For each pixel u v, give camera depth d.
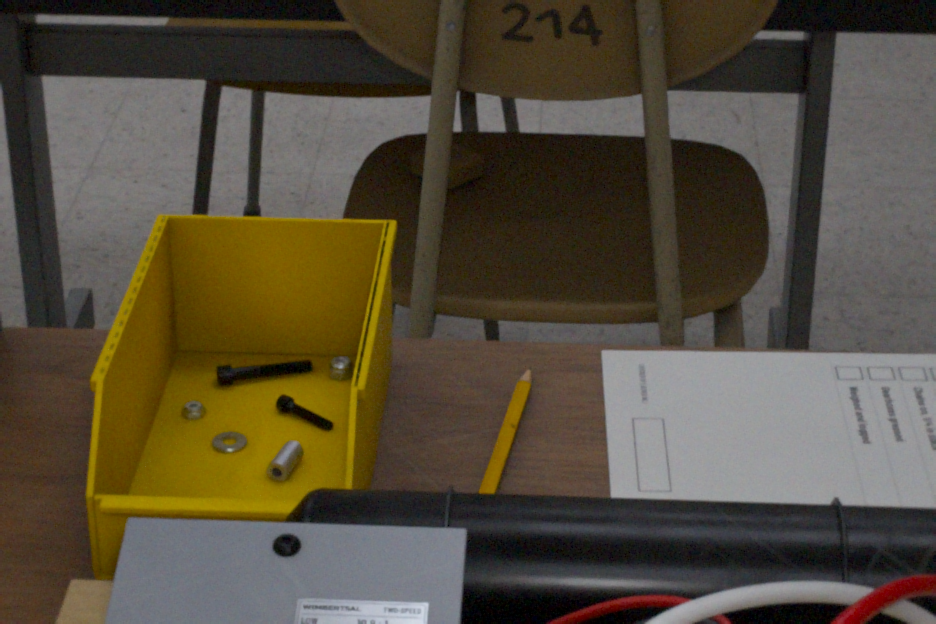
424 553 0.680
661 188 1.622
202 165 2.352
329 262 1.011
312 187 2.920
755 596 0.646
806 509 0.780
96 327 2.582
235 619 0.662
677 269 1.671
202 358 1.033
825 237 2.793
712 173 1.964
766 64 2.171
